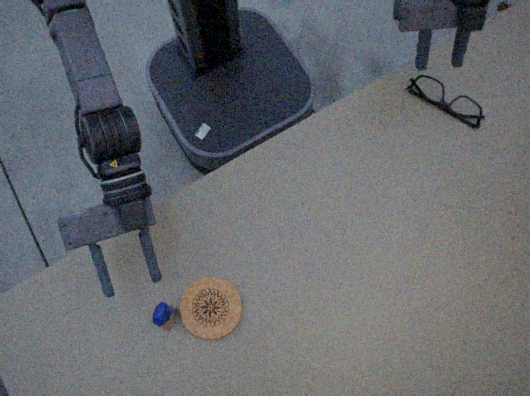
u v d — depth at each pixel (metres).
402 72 0.850
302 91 1.440
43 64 1.789
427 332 0.734
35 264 1.589
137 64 1.773
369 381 0.718
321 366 0.726
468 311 0.740
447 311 0.741
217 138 1.408
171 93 1.450
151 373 0.729
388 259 0.765
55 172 1.672
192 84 1.456
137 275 0.769
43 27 1.834
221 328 0.735
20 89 1.764
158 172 1.661
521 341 0.724
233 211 0.792
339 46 1.770
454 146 0.811
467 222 0.777
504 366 0.716
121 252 0.779
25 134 1.714
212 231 0.785
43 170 1.675
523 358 0.717
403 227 0.778
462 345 0.727
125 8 1.842
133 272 0.771
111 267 0.774
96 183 1.657
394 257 0.766
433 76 0.847
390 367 0.722
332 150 0.815
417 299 0.747
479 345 0.725
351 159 0.810
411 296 0.749
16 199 1.658
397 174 0.801
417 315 0.741
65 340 0.745
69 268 0.775
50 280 0.770
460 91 0.838
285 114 1.422
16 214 1.636
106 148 0.638
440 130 0.819
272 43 1.486
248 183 0.804
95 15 1.839
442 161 0.805
